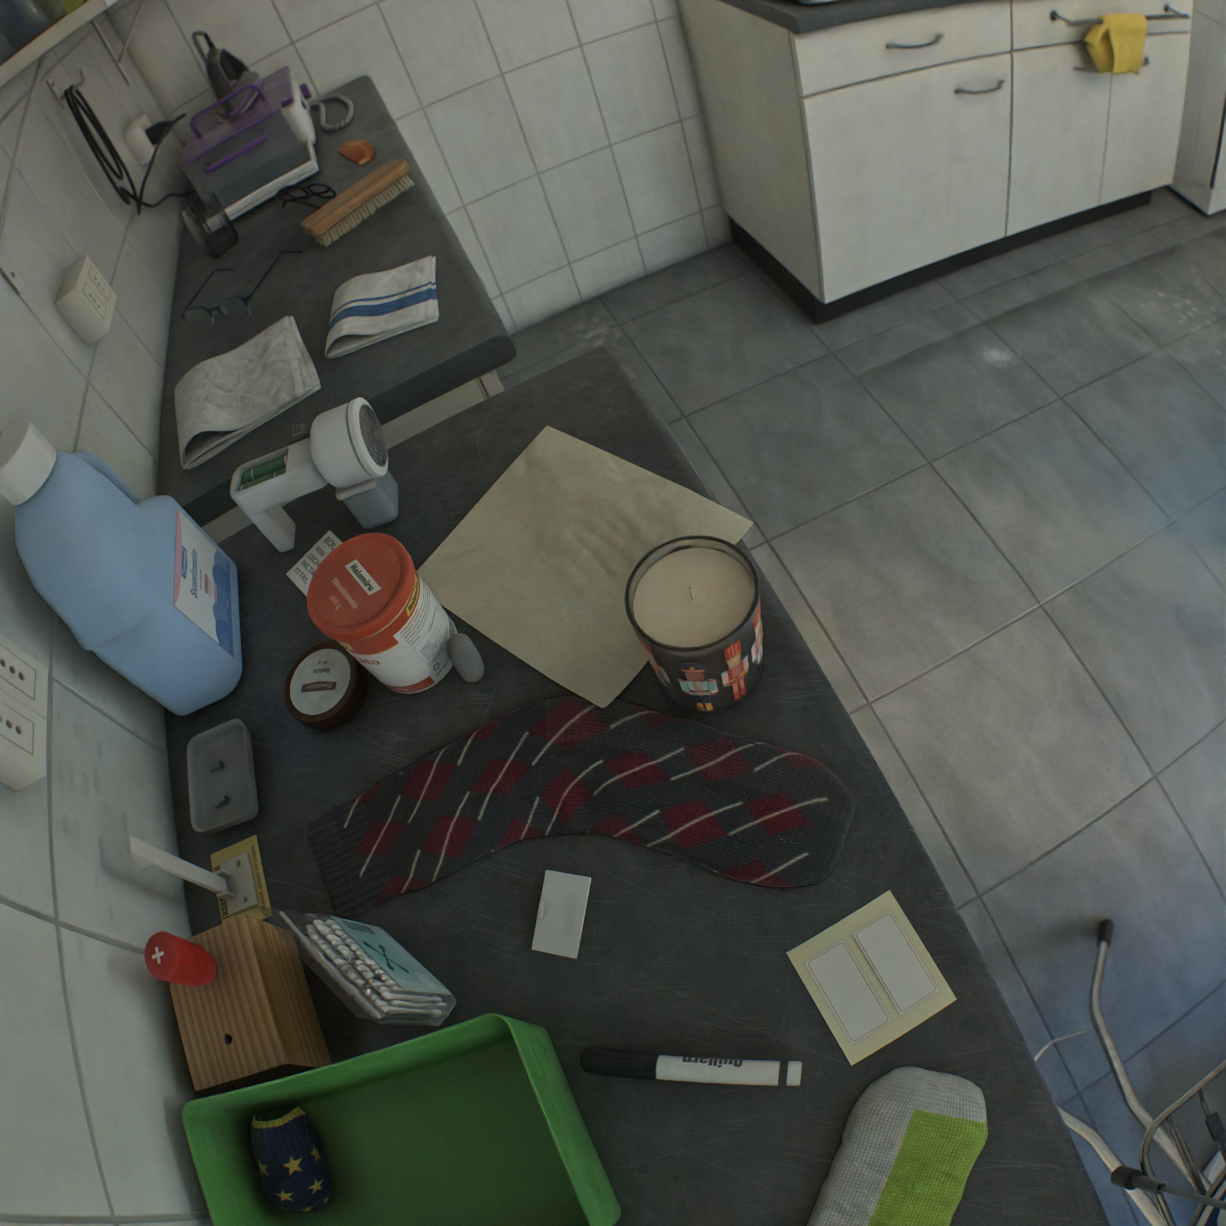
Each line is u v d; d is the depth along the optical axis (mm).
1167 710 1285
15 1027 333
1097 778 1269
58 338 717
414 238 989
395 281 929
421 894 545
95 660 610
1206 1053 948
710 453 1855
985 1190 354
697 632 503
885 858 484
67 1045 367
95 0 414
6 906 380
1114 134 1654
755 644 521
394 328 876
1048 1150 356
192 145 1143
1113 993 1070
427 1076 471
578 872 529
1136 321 1767
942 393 1789
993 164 1648
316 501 775
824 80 1364
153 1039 451
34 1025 349
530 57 1626
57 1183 286
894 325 1936
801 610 1597
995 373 1783
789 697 557
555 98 1735
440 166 1777
